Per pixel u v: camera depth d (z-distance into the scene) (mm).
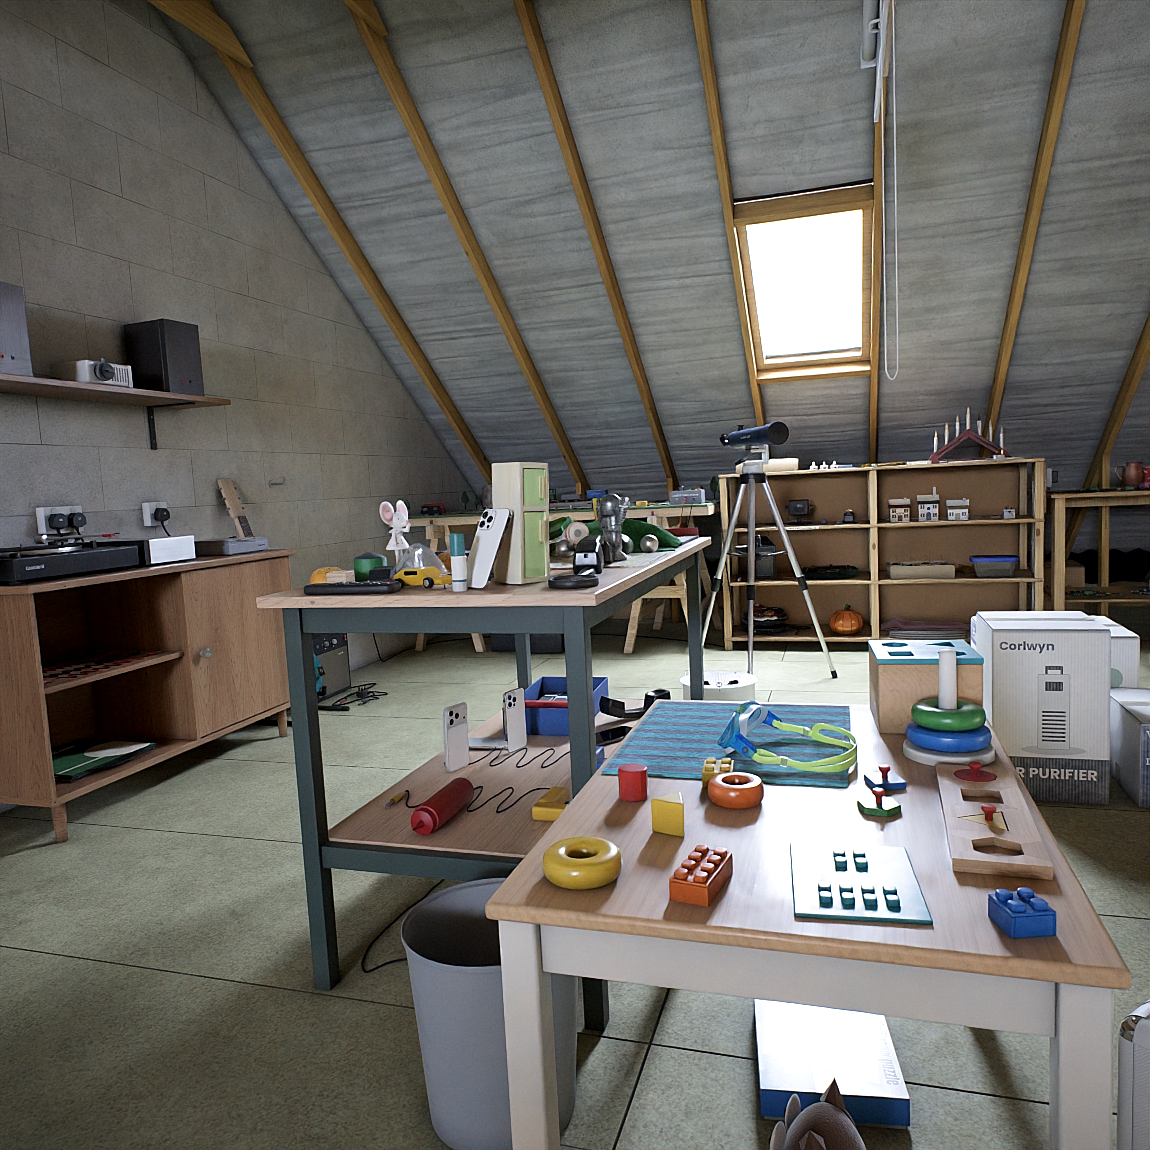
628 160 3629
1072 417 4632
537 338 4642
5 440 2698
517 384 4999
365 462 4712
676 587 4502
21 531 2744
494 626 1434
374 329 4748
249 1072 1392
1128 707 2364
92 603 2921
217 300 3622
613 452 5456
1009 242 3736
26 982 1693
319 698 3856
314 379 4273
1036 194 3417
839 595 4793
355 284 4464
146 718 2906
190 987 1646
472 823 1648
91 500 3000
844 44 3104
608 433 5291
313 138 3735
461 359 4871
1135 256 3712
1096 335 4118
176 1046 1469
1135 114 3186
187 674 2834
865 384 4623
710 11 3068
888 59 2490
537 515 1523
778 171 3581
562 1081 1217
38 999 1632
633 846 977
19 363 2508
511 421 5311
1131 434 4688
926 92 3215
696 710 1524
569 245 4061
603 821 1054
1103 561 4782
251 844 2318
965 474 4534
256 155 3853
